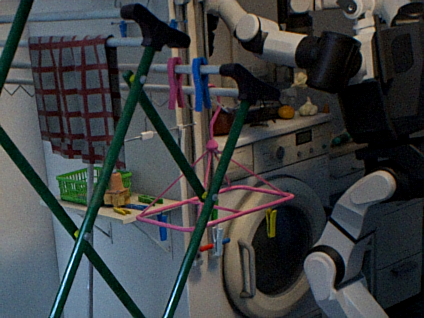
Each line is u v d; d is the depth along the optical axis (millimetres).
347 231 2695
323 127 2973
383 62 2346
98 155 1785
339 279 2756
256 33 2493
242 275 2838
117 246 2854
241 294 2852
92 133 1703
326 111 3349
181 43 1445
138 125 2587
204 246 2545
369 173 2560
